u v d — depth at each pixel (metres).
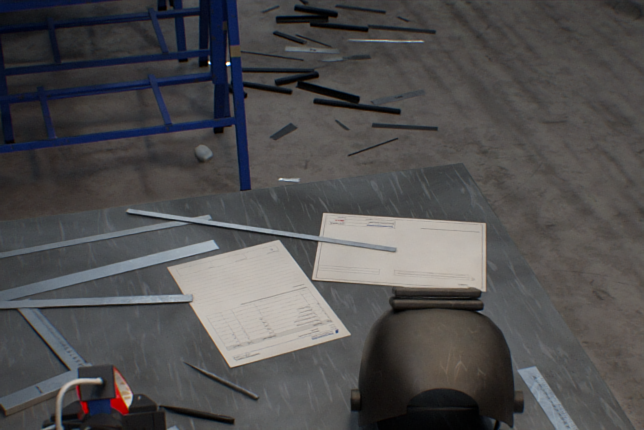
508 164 4.540
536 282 2.445
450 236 2.553
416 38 5.263
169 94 4.866
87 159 4.504
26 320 2.324
